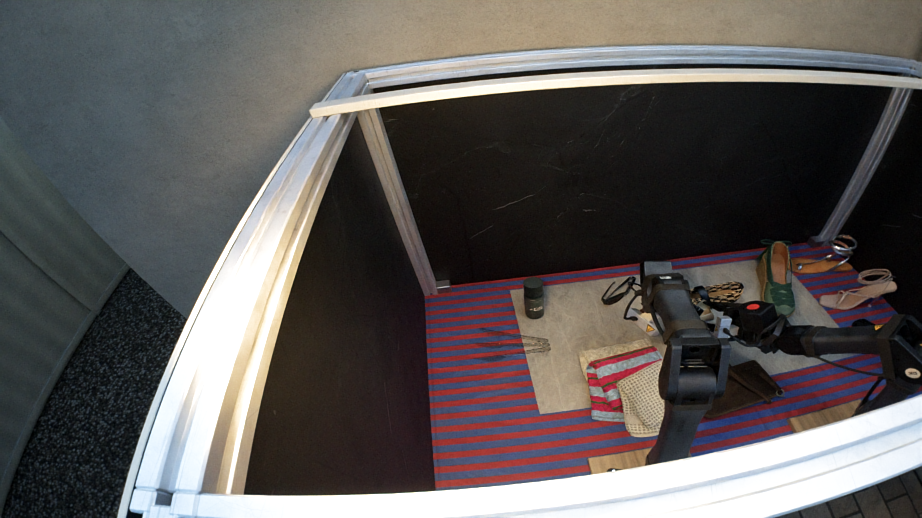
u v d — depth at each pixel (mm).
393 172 943
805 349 728
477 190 1053
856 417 159
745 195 1136
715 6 744
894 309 1051
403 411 745
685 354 624
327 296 512
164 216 1093
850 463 149
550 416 952
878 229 1077
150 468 170
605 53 752
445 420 968
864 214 1123
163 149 923
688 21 775
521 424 942
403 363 838
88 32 651
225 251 314
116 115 827
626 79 545
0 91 696
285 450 321
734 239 1288
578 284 1290
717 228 1239
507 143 951
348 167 708
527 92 850
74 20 620
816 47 811
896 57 772
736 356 1018
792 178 1094
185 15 675
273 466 295
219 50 752
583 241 1234
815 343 704
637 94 868
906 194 944
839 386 895
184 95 821
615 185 1075
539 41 811
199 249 1210
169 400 204
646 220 1187
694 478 152
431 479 818
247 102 860
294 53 784
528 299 1125
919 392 827
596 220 1171
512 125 914
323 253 526
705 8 749
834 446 150
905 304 1006
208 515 151
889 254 1049
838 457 152
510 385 1032
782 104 896
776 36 795
